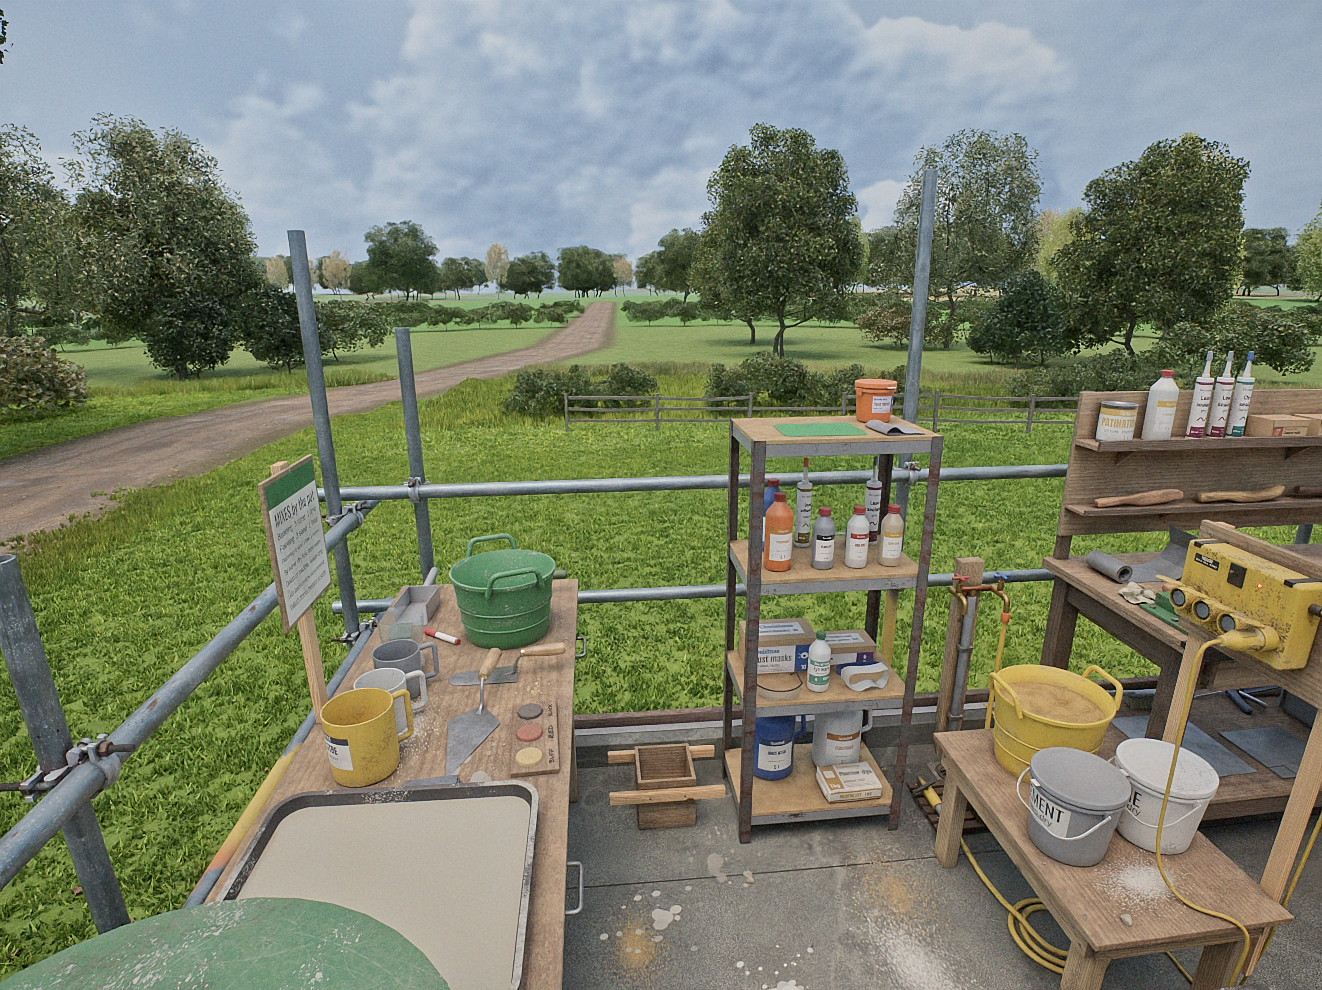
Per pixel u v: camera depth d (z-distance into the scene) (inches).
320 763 57.64
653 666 326.21
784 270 1903.16
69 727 276.69
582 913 82.14
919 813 97.49
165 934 25.34
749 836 92.33
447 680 70.22
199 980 23.25
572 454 748.68
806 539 92.05
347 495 93.83
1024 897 83.12
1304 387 1095.62
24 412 1215.03
